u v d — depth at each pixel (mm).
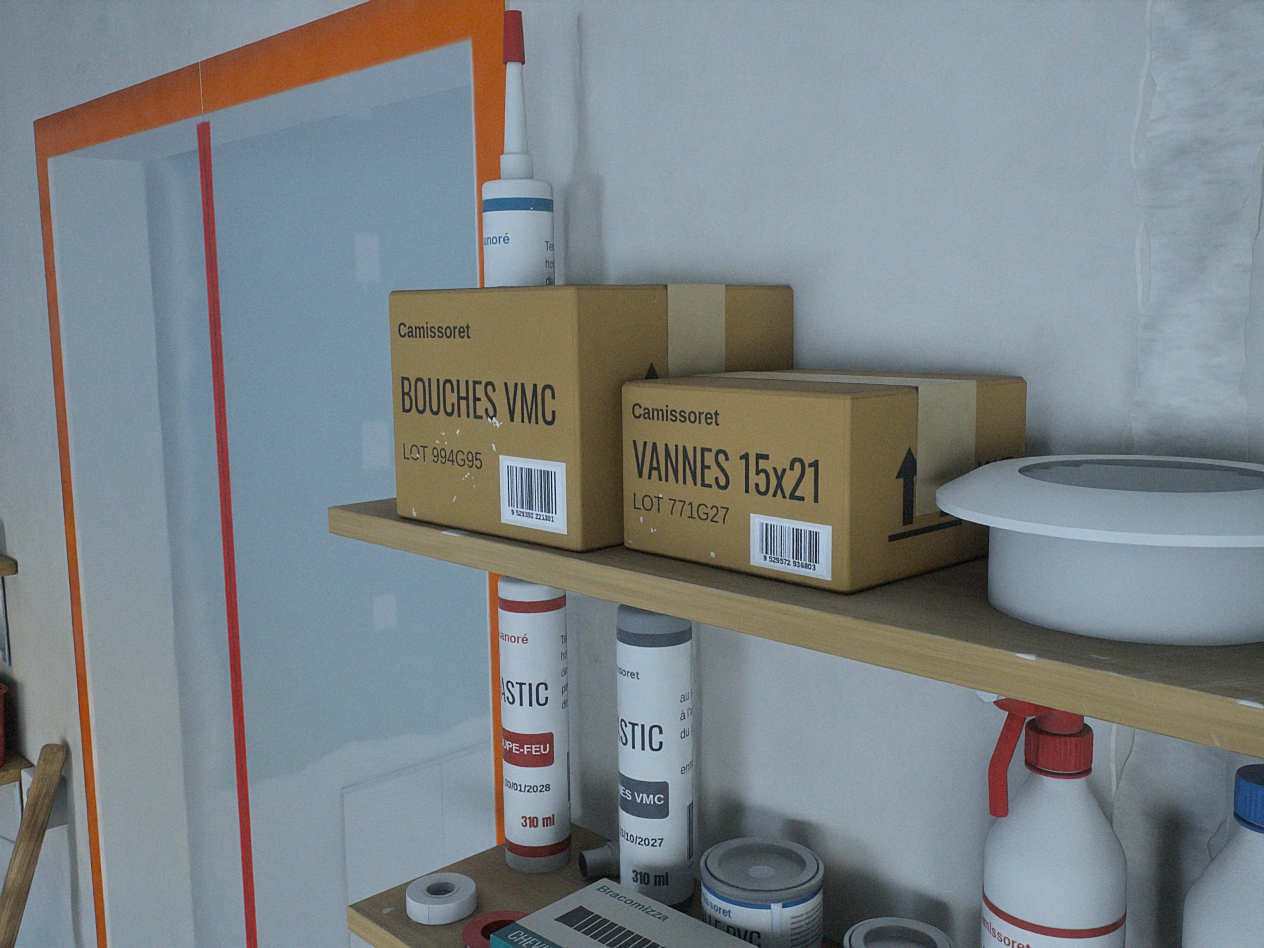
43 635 1856
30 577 1873
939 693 697
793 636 513
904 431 542
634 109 826
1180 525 422
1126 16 581
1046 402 631
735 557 573
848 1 693
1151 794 612
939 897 712
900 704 718
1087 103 599
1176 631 445
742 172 763
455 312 676
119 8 1417
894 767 725
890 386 551
